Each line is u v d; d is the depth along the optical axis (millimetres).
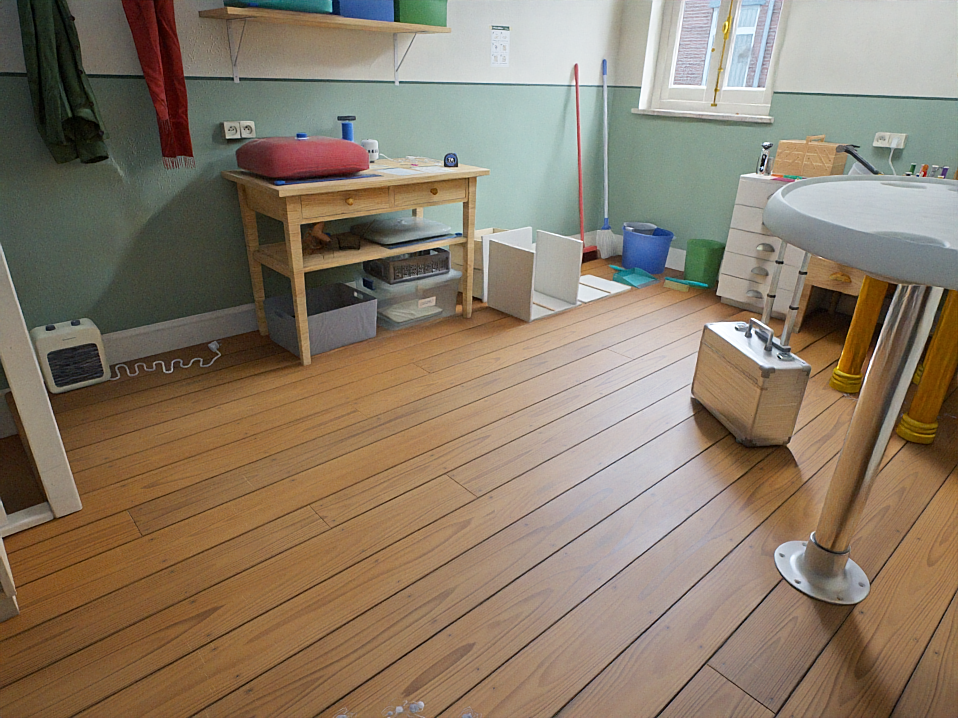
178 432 2189
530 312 3245
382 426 2264
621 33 4125
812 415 2427
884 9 3035
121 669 1323
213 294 2880
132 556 1629
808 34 3308
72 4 2189
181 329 2821
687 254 3873
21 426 2199
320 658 1361
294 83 2803
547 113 3932
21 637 1390
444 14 2877
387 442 2166
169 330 2786
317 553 1658
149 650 1368
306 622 1449
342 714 1242
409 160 3205
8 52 2118
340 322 2847
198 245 2759
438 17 2861
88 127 2234
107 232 2502
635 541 1735
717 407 2345
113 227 2510
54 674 1308
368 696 1281
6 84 2143
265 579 1568
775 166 3376
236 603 1495
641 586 1581
